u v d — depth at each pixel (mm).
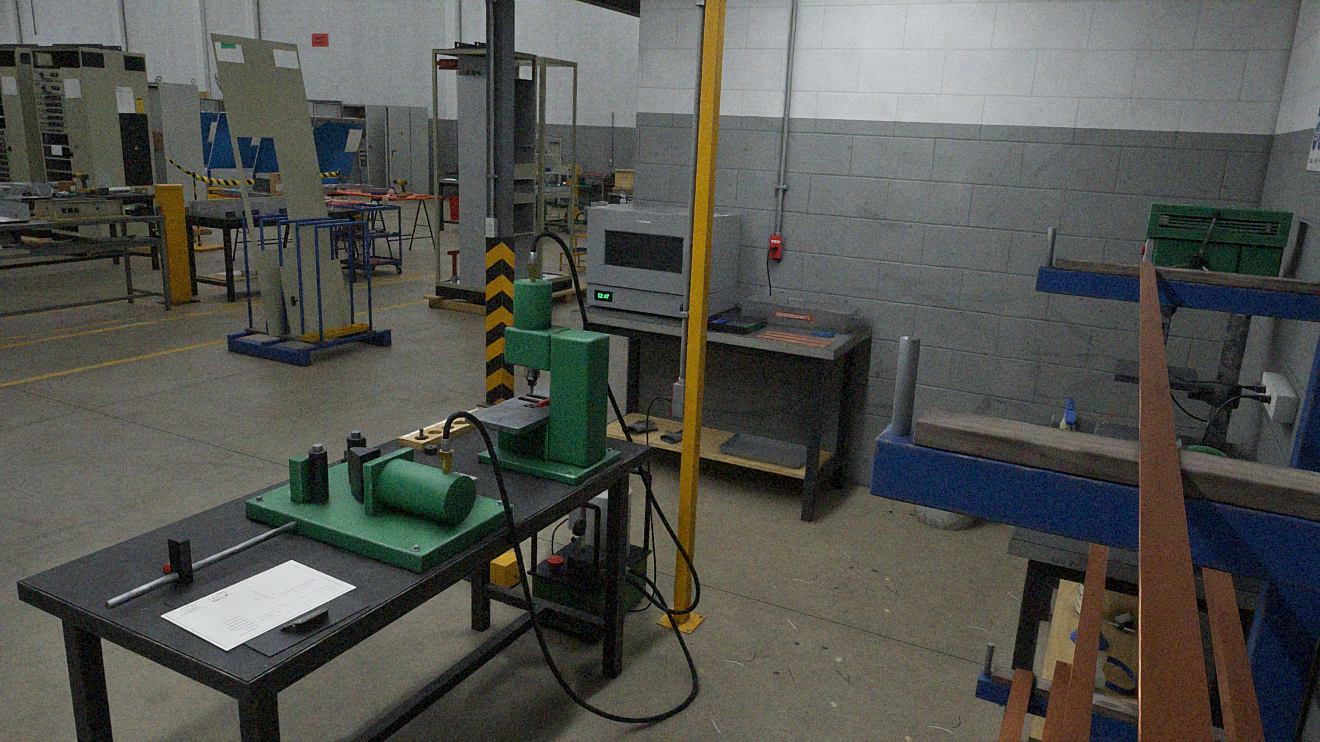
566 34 20037
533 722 2772
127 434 5061
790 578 3759
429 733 2700
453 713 2796
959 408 4496
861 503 4577
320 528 2109
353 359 6868
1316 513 600
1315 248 2485
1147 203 3945
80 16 27533
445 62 8343
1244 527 621
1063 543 2300
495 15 5273
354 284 9995
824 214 4613
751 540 4097
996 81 4124
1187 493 633
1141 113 3888
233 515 2237
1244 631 2155
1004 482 690
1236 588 2104
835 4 4382
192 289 8967
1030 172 4134
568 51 20099
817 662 3162
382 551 2027
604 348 2572
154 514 4076
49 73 10700
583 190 20636
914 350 721
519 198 8622
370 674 2974
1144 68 3850
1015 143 4139
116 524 3960
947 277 4396
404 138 20654
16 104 11122
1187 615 422
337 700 2833
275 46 6921
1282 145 3414
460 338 7705
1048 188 4113
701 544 4033
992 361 4378
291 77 7042
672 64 4830
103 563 1971
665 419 5127
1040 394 4307
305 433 5212
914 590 3707
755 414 5018
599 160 20290
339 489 2310
